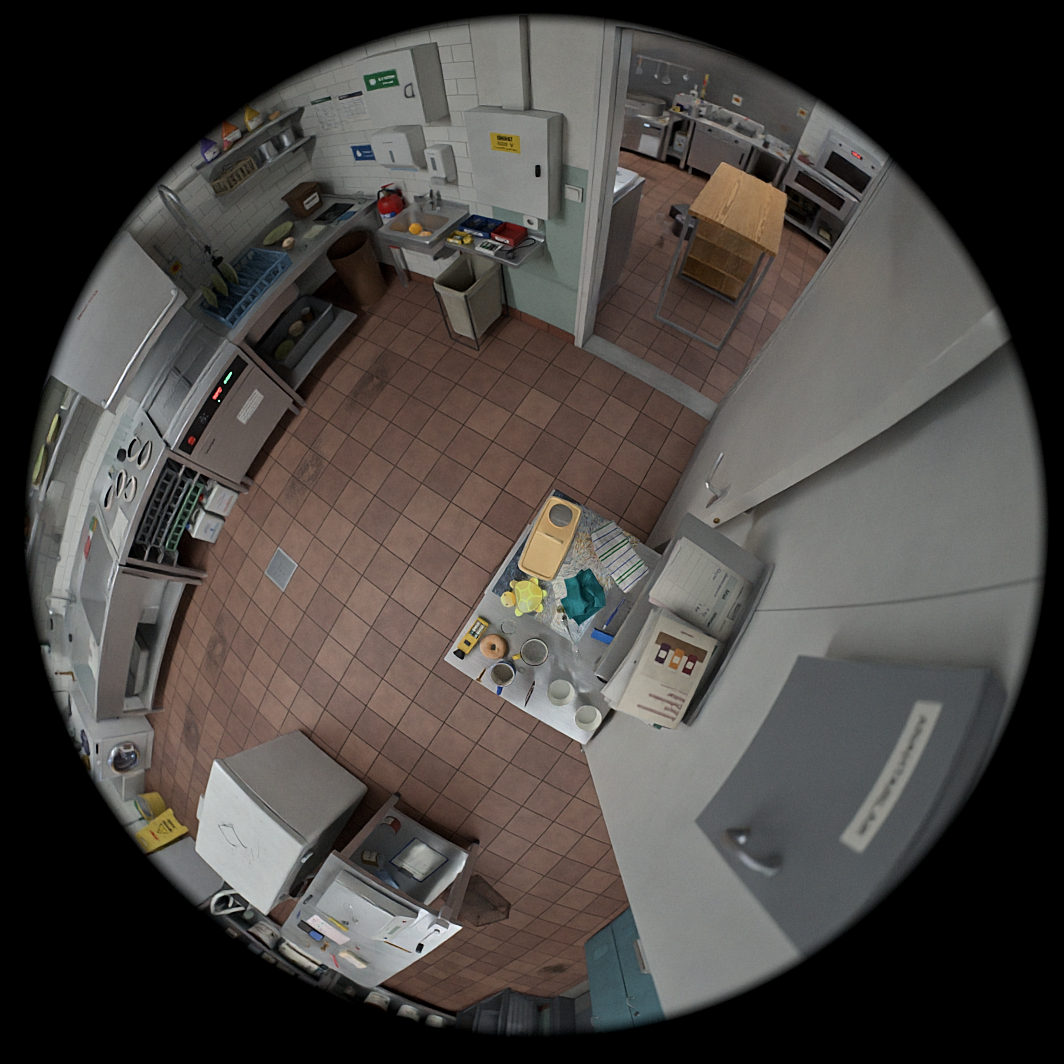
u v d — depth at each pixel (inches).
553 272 72.71
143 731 67.34
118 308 27.17
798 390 32.27
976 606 7.88
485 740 76.52
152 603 71.14
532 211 53.68
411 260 91.06
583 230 57.67
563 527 47.03
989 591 7.27
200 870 53.27
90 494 50.15
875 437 22.44
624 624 32.31
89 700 43.93
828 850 6.70
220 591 83.39
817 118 55.53
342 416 91.66
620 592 53.54
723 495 42.13
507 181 48.64
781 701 15.90
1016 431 6.62
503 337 94.83
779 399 37.84
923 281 11.11
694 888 13.60
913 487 15.86
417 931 37.76
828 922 3.98
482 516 85.87
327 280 98.08
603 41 17.59
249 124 29.94
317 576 83.91
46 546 35.99
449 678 79.31
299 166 55.97
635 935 51.24
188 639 80.64
